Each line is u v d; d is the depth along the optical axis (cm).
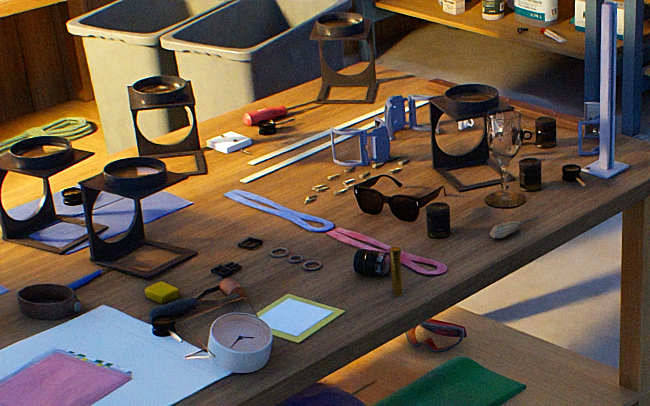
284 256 281.1
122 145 395.2
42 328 258.5
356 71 370.5
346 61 616.5
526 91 582.1
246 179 312.2
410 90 358.1
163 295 264.3
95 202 303.9
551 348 363.5
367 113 345.4
